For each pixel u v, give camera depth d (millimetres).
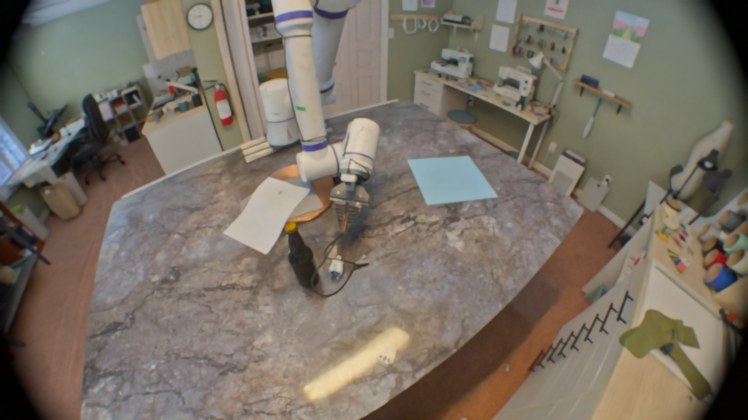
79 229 1917
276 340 567
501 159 1155
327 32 746
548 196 958
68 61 2192
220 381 471
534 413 665
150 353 487
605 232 1913
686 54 962
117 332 508
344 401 466
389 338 580
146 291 625
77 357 1009
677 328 442
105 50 2519
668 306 509
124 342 491
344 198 744
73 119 2539
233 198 955
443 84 2617
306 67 669
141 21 2540
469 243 792
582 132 2011
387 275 715
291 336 577
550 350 1128
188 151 1907
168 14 1228
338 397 472
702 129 1048
